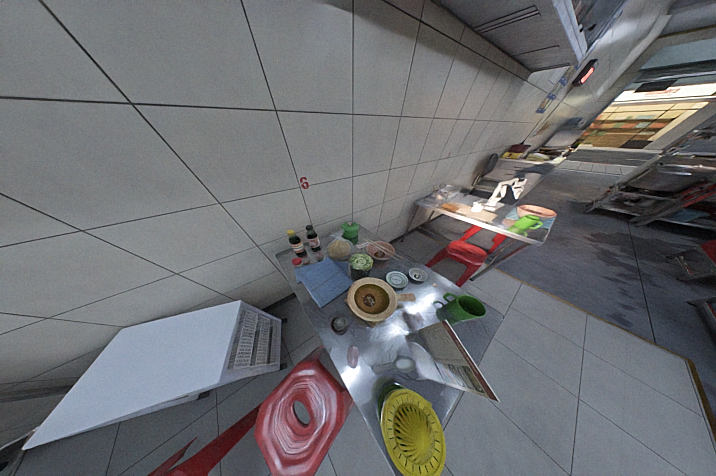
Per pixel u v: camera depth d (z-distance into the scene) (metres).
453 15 0.556
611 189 2.412
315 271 0.687
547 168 1.790
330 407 0.529
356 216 1.040
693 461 0.645
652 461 0.645
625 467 0.634
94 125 0.302
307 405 0.533
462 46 0.665
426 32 0.544
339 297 0.600
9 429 0.602
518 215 1.113
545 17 0.571
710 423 0.726
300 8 0.354
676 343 0.995
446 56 0.652
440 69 0.676
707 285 1.354
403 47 0.533
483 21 0.596
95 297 0.484
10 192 0.297
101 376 0.476
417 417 0.267
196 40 0.306
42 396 0.538
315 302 0.583
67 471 0.634
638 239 1.909
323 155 0.619
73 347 0.542
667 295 1.276
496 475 0.621
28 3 0.217
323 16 0.382
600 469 0.631
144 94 0.311
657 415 0.748
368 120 0.634
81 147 0.309
